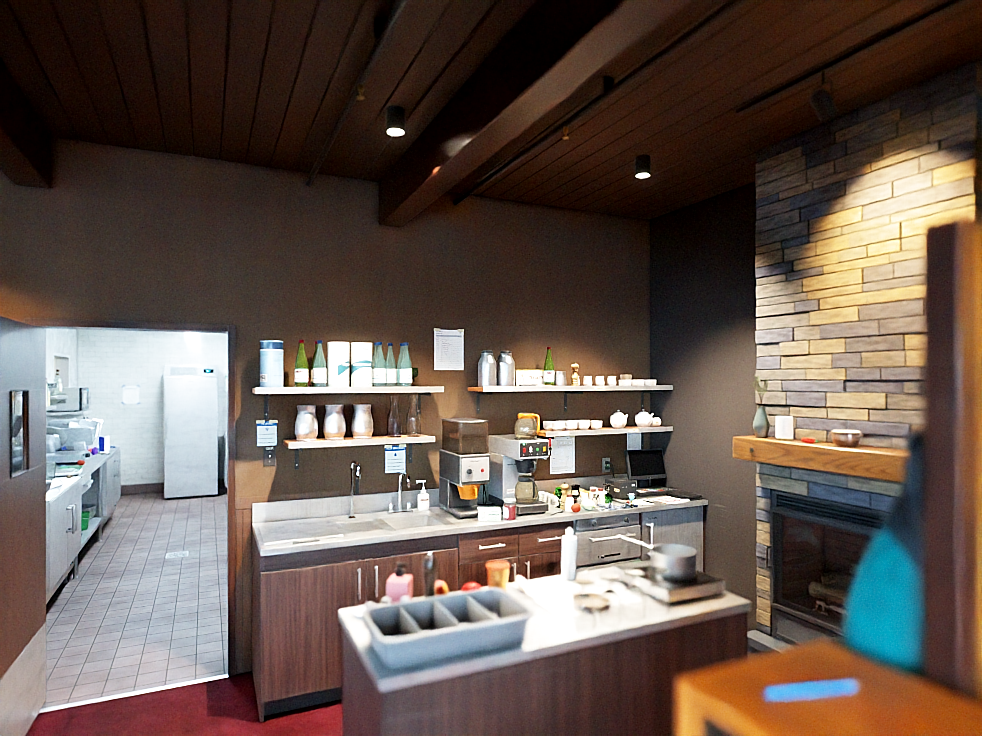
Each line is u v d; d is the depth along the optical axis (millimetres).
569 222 4688
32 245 3265
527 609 2057
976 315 1075
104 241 3404
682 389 4673
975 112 2514
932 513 1092
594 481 4762
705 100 2879
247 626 3712
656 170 3838
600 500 4270
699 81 2696
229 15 2228
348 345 3756
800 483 3242
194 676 3658
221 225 3656
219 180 3652
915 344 2723
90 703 3353
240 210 3700
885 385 2843
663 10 1711
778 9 2173
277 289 3789
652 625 2191
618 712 2139
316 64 2548
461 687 1889
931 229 1094
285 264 3809
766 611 3447
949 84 2595
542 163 3712
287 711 3270
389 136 3300
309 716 3221
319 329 3896
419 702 1832
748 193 4105
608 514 4060
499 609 2227
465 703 1895
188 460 9140
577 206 4630
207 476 9248
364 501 4001
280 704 3259
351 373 3795
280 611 3196
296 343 3836
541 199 4450
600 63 1997
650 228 5010
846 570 3411
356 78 2666
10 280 3225
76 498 5254
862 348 2938
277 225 3790
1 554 2706
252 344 3727
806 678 1080
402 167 3559
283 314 3804
